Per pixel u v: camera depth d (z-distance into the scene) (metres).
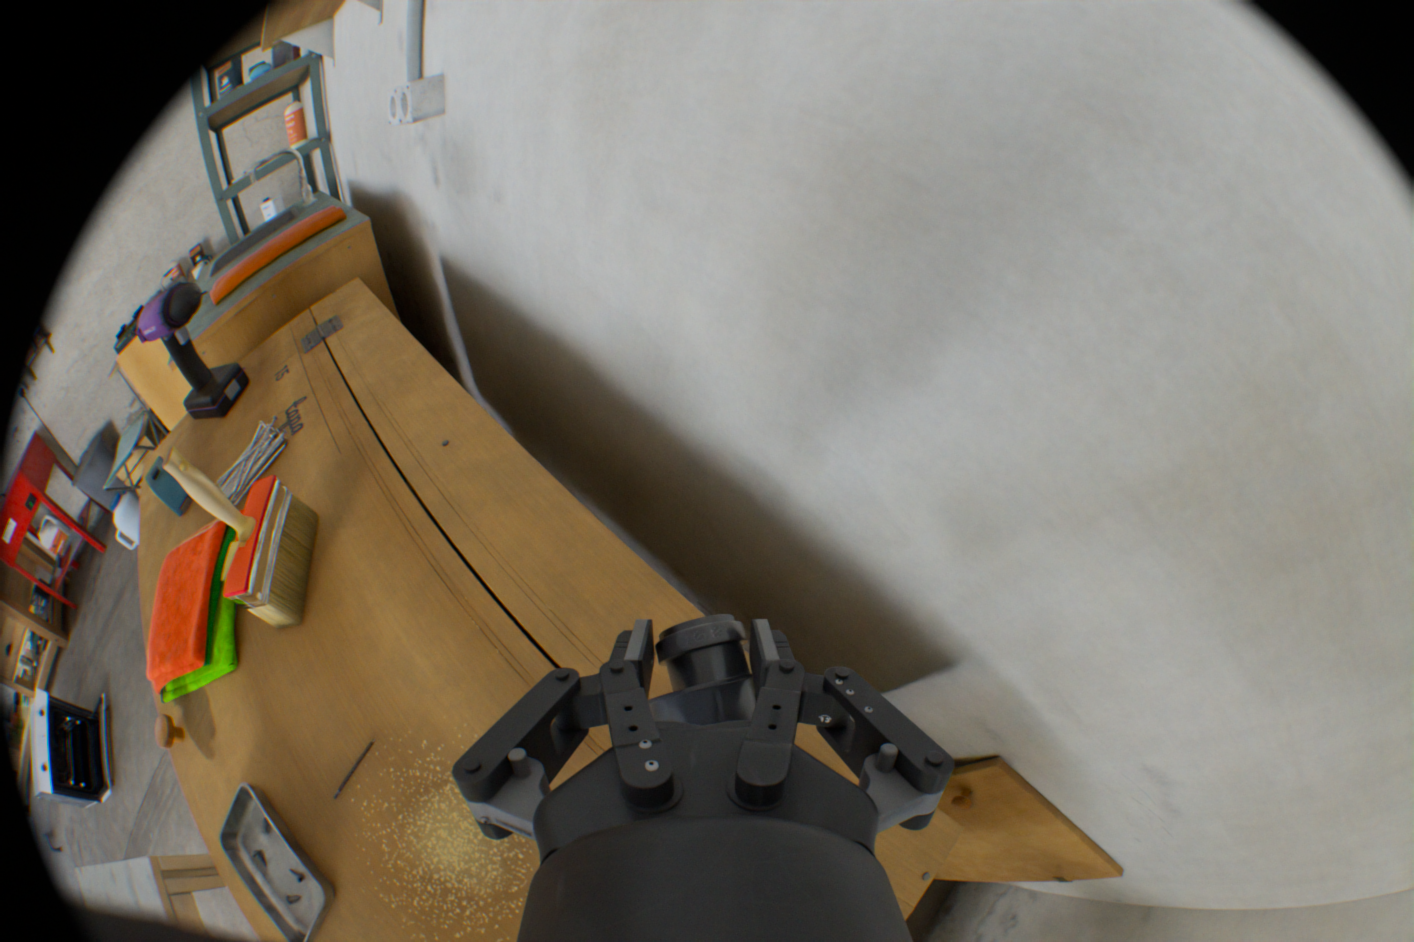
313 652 0.218
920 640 0.423
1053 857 0.504
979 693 0.415
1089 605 0.257
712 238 0.243
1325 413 0.071
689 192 0.219
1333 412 0.067
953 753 0.542
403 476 0.489
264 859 0.135
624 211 0.258
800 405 0.315
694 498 0.518
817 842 0.061
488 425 0.331
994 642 0.351
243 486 0.227
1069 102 0.070
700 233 0.244
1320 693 0.124
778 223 0.209
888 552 0.368
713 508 0.506
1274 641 0.149
